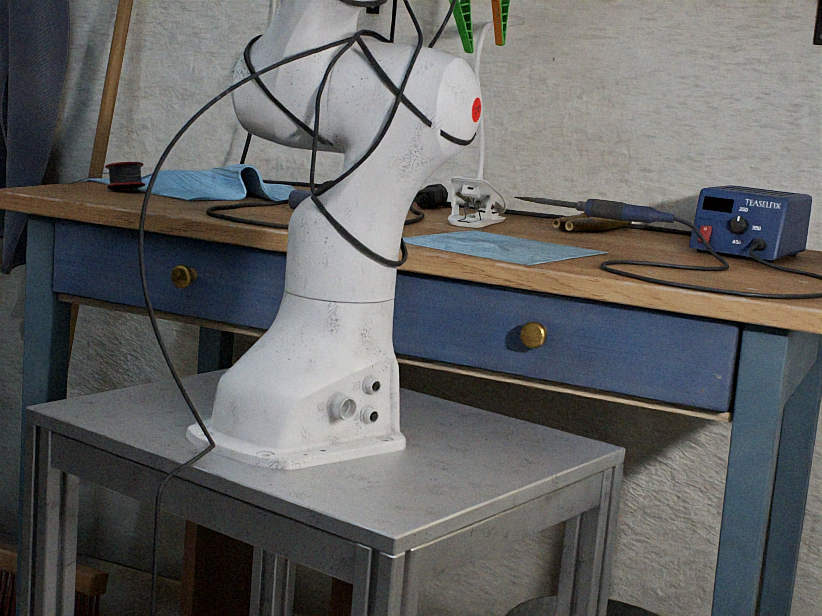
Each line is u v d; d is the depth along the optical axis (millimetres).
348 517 1073
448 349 1545
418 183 1247
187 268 1650
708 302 1391
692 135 1924
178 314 1696
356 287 1249
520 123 2027
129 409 1332
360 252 1243
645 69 1939
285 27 1210
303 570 2299
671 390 1443
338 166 2165
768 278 1541
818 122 1849
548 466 1259
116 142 2337
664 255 1669
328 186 1224
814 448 1913
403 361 1591
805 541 1936
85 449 1264
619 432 2029
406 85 1190
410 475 1196
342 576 1078
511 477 1215
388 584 1046
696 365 1428
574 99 1988
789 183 1876
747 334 1409
